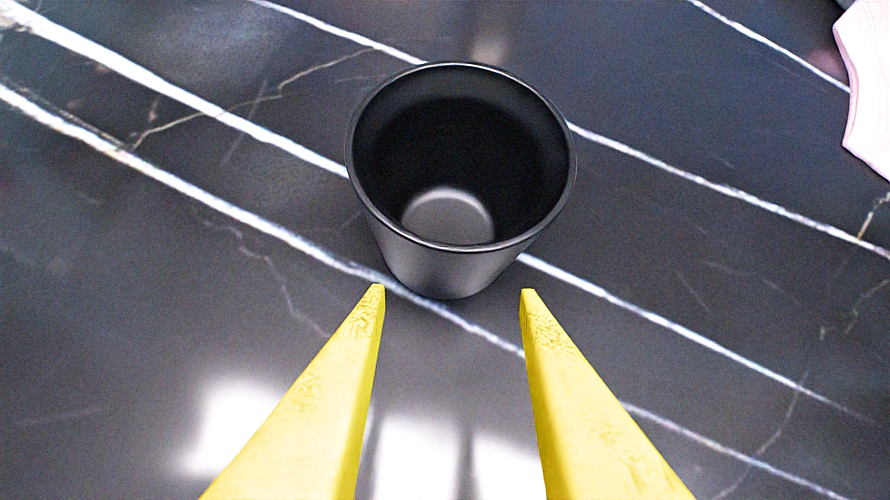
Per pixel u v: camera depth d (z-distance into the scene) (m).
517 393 0.255
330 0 0.356
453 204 0.283
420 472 0.238
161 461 0.232
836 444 0.255
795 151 0.329
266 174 0.296
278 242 0.280
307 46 0.338
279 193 0.292
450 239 0.275
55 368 0.246
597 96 0.336
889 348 0.278
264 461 0.112
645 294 0.281
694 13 0.375
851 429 0.259
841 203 0.315
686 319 0.277
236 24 0.342
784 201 0.313
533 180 0.237
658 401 0.258
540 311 0.167
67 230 0.275
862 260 0.299
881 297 0.290
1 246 0.269
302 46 0.337
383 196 0.248
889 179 0.323
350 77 0.329
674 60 0.354
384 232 0.205
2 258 0.266
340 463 0.113
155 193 0.287
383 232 0.206
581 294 0.279
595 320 0.273
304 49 0.336
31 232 0.273
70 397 0.241
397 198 0.271
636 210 0.303
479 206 0.283
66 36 0.328
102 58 0.323
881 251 0.303
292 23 0.345
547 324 0.161
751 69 0.356
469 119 0.248
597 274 0.284
